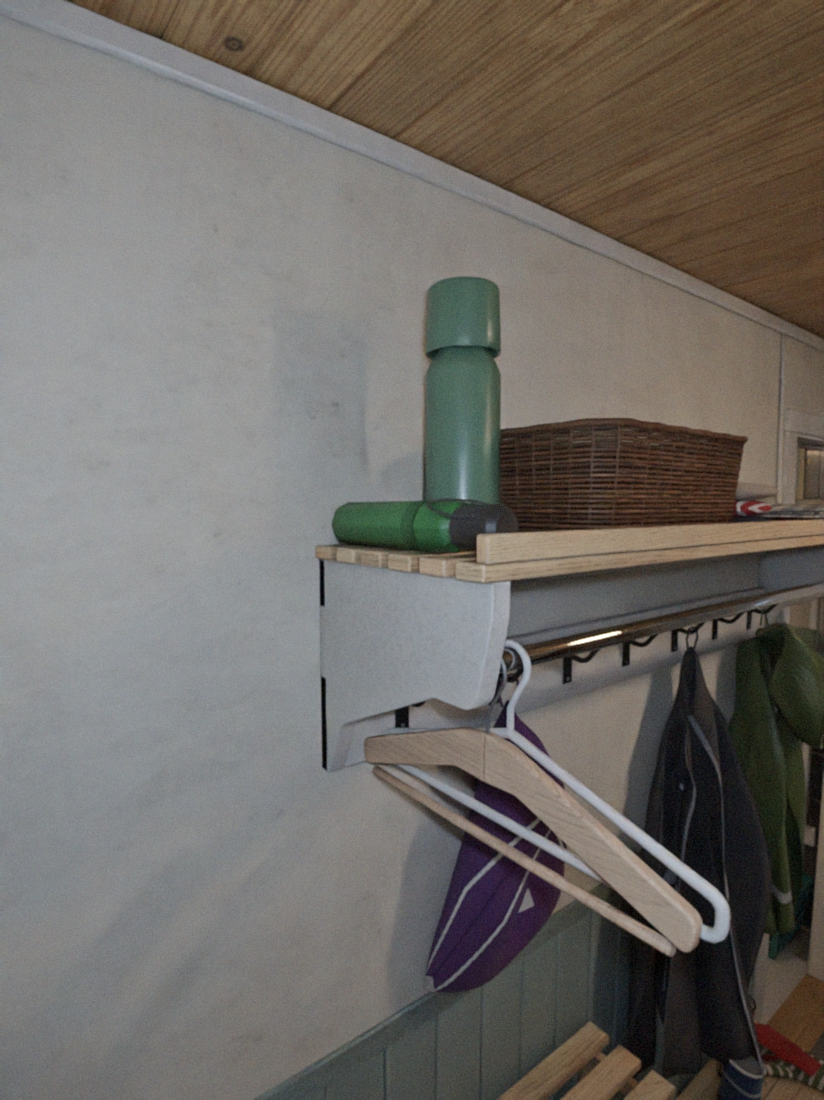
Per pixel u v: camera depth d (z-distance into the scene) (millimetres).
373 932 803
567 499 676
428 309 663
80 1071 586
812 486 2466
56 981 569
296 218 678
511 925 797
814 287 1246
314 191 689
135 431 588
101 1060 598
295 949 731
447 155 779
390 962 825
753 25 551
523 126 716
